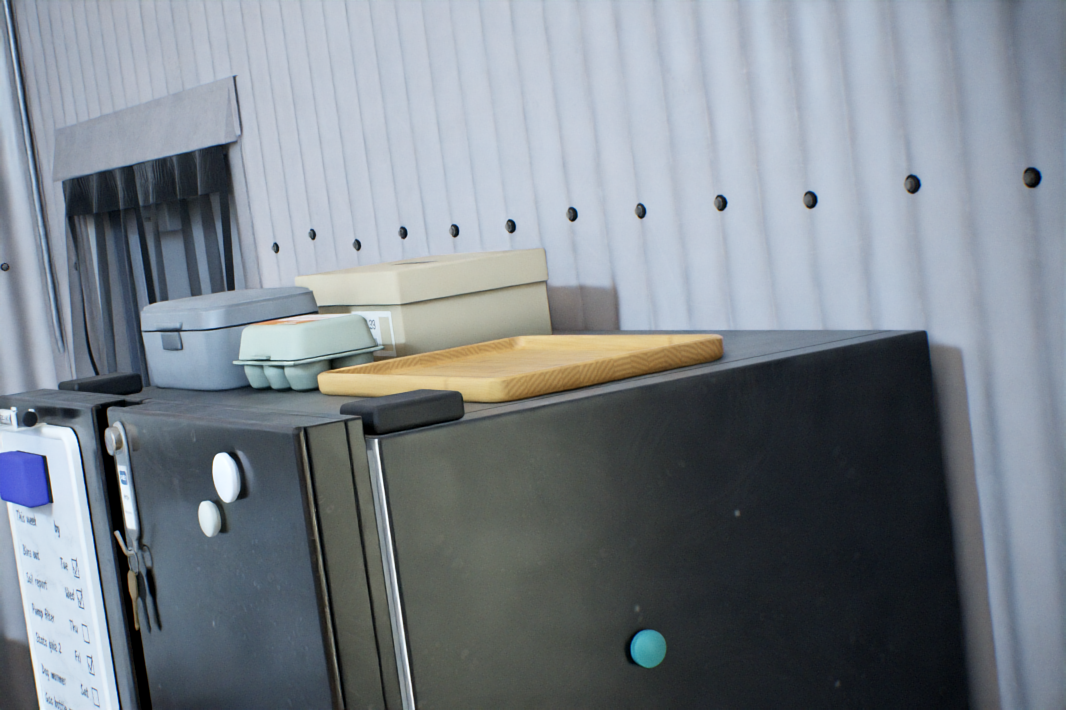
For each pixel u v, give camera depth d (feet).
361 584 5.356
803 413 5.936
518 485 5.544
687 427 5.769
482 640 5.514
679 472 5.763
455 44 8.645
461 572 5.480
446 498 5.453
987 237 5.992
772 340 6.445
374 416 5.378
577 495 5.624
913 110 6.181
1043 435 5.988
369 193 9.748
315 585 5.309
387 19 9.240
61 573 7.359
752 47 6.833
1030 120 5.748
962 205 6.123
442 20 8.792
